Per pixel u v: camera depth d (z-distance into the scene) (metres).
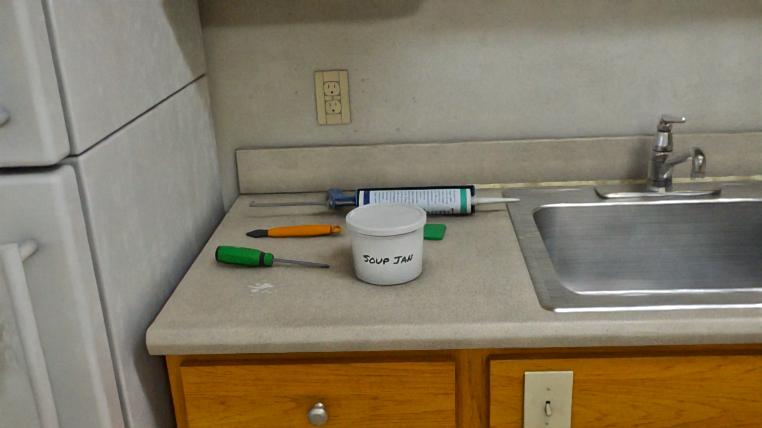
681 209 1.493
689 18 1.515
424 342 1.065
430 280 1.205
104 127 1.034
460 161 1.619
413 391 1.113
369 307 1.127
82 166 0.965
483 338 1.058
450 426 1.132
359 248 1.188
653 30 1.527
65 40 0.927
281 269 1.274
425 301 1.136
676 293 1.536
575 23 1.528
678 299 1.099
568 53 1.549
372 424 1.137
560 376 1.089
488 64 1.564
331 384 1.115
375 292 1.174
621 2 1.510
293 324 1.083
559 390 1.097
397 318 1.088
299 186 1.654
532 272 1.206
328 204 1.456
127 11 1.129
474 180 1.632
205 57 1.584
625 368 1.086
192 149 1.430
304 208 1.562
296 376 1.113
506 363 1.091
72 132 0.948
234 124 1.632
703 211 1.493
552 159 1.609
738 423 1.110
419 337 1.062
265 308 1.140
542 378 1.091
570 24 1.529
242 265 1.297
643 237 1.514
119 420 1.056
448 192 1.455
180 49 1.376
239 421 1.145
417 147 1.612
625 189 1.536
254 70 1.589
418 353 1.114
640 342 1.054
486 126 1.610
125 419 1.096
